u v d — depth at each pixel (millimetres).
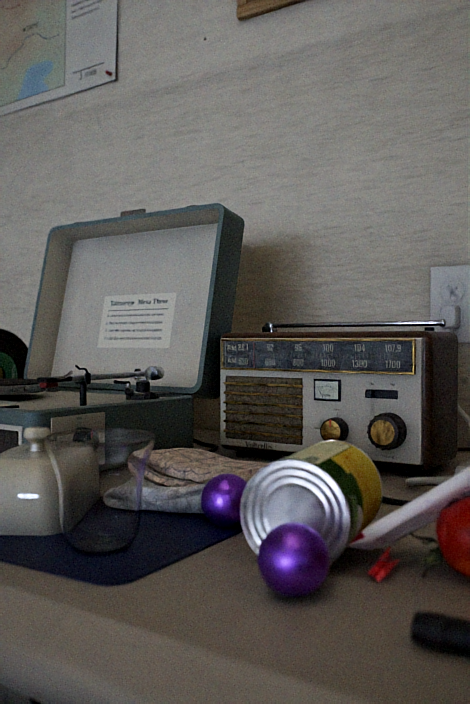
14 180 1631
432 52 1052
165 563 465
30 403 823
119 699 322
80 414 736
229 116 1271
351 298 1133
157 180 1373
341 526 442
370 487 499
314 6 1168
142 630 359
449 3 1036
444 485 442
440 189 1046
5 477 534
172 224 1047
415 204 1069
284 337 866
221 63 1281
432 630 331
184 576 443
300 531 401
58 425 710
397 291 1087
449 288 1031
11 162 1637
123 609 387
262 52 1229
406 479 762
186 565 465
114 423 778
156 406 836
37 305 1135
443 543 432
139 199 1401
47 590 416
